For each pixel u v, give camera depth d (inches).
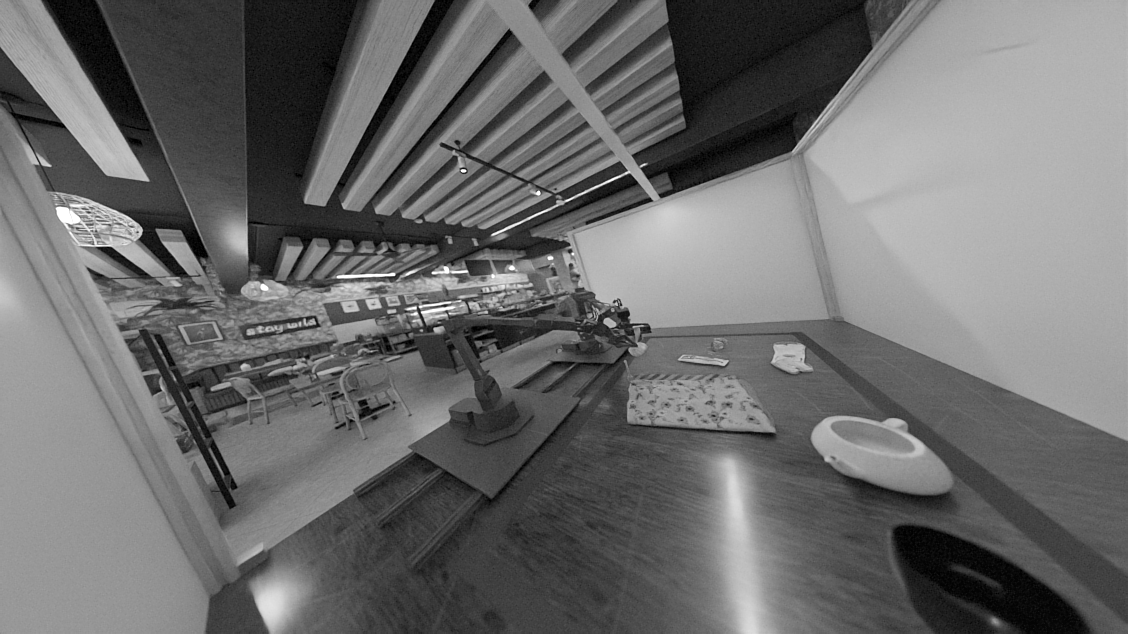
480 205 114.29
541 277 449.70
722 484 15.24
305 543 16.69
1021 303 16.29
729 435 19.32
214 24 30.70
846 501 12.93
